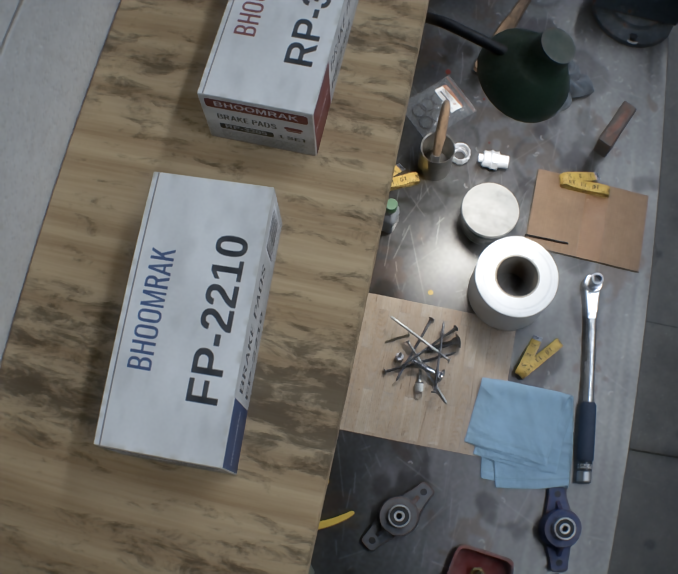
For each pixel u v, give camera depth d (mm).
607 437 1566
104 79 679
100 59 684
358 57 682
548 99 1205
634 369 1602
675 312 2557
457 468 1554
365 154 658
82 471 591
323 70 600
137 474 591
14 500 584
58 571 570
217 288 556
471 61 1789
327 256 635
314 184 651
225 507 584
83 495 586
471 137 1739
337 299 626
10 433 598
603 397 1588
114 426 531
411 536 1519
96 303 626
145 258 562
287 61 602
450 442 1565
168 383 539
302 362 613
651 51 1799
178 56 684
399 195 1703
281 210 645
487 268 1548
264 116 609
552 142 1735
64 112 647
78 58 650
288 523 581
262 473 591
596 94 1767
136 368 541
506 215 1610
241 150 659
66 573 570
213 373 540
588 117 1752
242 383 560
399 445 1566
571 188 1694
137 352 544
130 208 647
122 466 592
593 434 1540
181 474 591
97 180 653
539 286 1538
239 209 571
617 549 2359
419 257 1667
